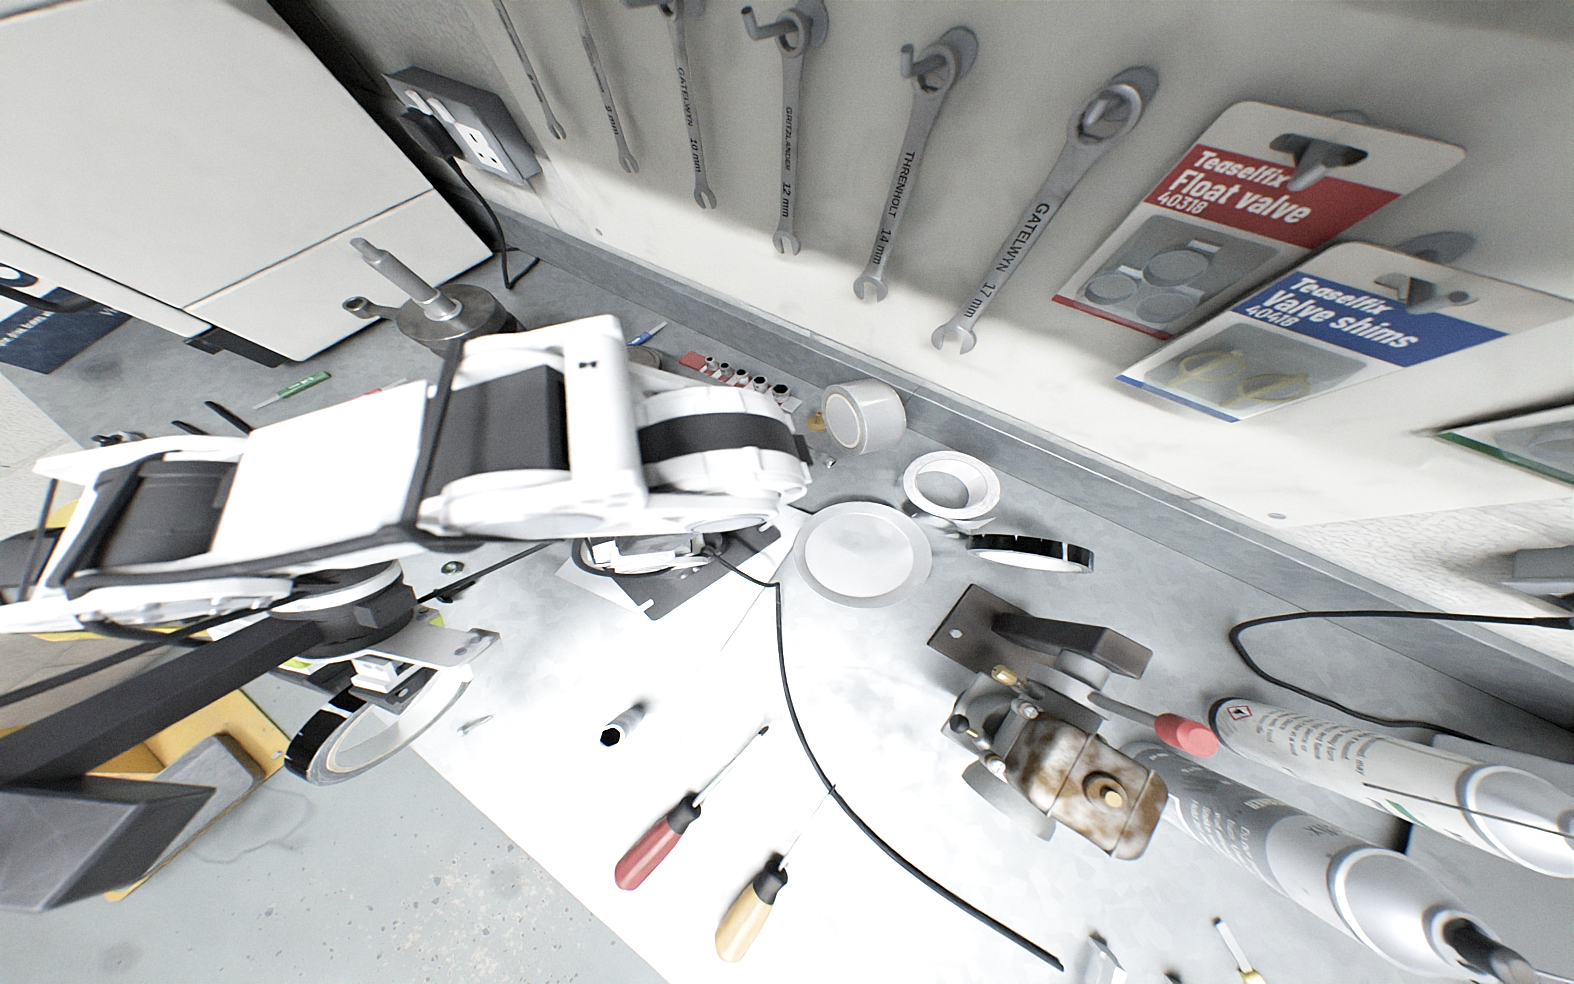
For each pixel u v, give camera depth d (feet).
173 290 1.528
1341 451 0.909
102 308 2.073
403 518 0.329
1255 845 0.897
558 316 2.135
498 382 0.436
